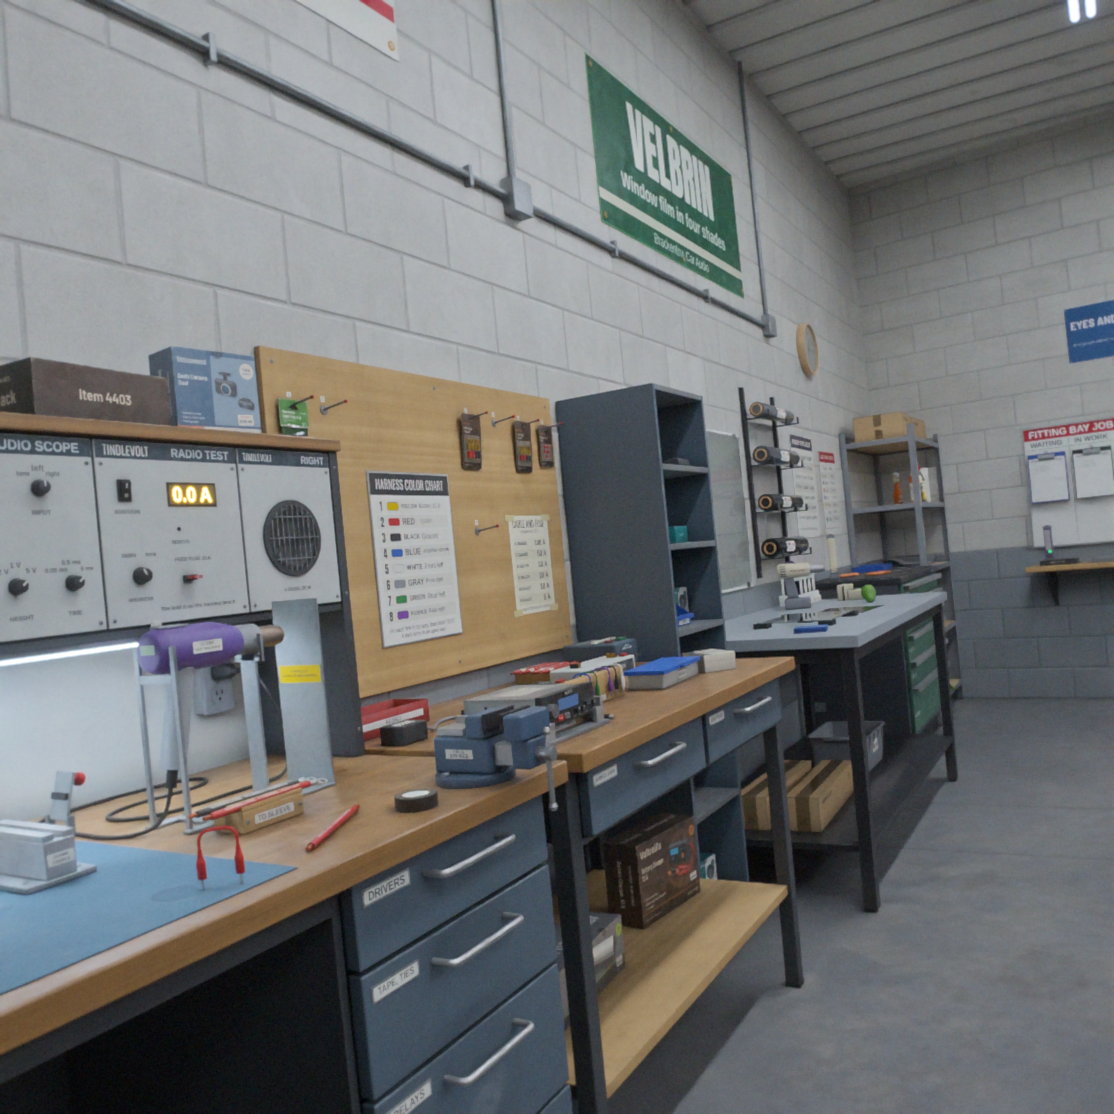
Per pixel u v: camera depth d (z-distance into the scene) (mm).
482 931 1382
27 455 1273
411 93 2533
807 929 3009
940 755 4246
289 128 2131
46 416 1289
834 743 4038
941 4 4595
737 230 4750
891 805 3506
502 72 2909
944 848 3632
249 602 1583
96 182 1700
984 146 6425
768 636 3270
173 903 1007
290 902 1042
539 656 2839
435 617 2396
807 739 4807
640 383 3610
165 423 1527
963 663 6702
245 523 1586
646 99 3905
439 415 2487
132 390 1473
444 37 2688
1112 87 5633
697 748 2098
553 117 3203
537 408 2912
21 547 1256
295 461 1695
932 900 3136
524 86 3053
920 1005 2447
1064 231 6169
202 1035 1294
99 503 1360
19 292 1561
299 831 1268
